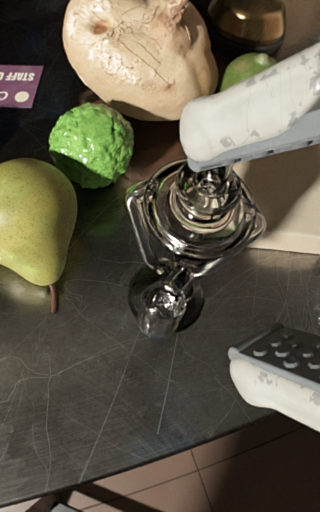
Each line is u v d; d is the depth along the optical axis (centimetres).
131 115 29.7
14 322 25.6
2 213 21.3
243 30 34.6
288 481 107.2
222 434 23.6
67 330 25.6
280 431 112.9
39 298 26.3
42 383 24.2
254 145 6.0
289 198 27.1
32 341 25.2
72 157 25.0
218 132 6.5
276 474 108.0
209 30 36.8
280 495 105.6
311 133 5.0
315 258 28.4
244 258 28.1
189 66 25.9
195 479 107.0
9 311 25.9
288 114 5.2
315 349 7.5
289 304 26.9
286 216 26.5
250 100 5.8
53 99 33.3
